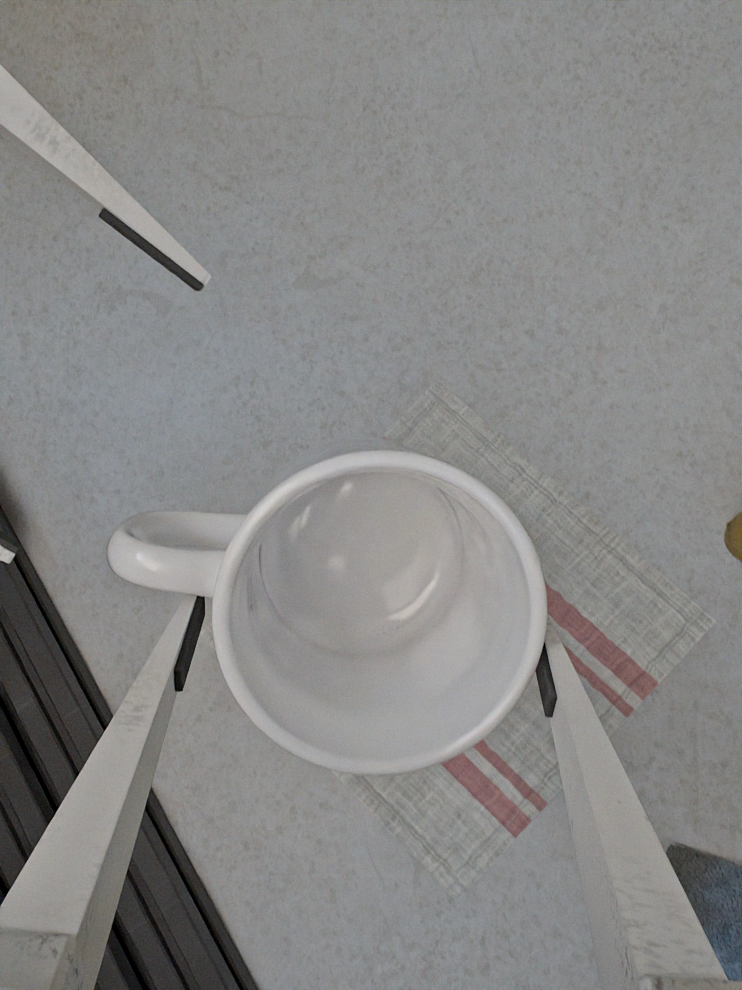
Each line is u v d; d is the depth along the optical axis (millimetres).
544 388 582
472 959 535
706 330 572
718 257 578
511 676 230
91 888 157
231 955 544
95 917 160
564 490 569
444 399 590
